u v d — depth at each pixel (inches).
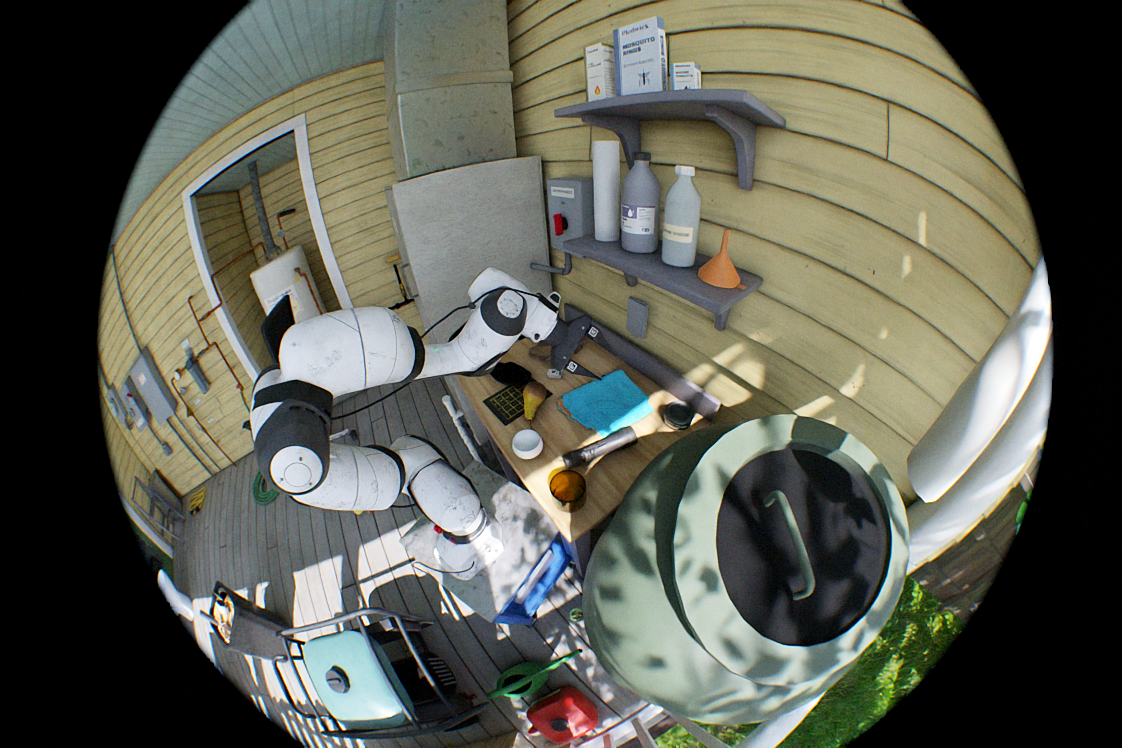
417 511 54.00
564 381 37.51
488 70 25.97
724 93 10.03
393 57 18.78
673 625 7.90
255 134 27.06
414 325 88.54
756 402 25.94
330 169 49.43
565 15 19.55
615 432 28.80
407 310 84.79
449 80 24.09
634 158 20.38
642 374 37.79
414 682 17.53
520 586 24.47
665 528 11.57
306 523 45.39
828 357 17.97
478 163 33.43
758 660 4.89
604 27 17.97
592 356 41.20
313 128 39.49
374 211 64.09
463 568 23.93
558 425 31.99
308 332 9.76
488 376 38.85
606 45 15.97
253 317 60.07
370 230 65.94
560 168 35.30
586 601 15.76
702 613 7.15
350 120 45.33
